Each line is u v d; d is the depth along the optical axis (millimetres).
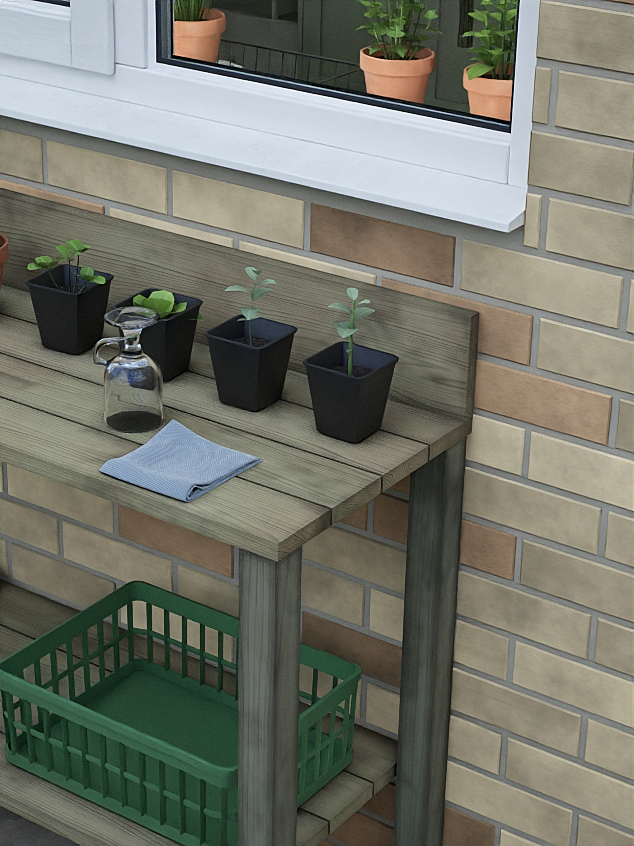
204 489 2108
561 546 2310
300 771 2404
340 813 2426
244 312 2261
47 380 2386
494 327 2252
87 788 2423
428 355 2295
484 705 2467
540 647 2383
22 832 2852
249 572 2045
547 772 2443
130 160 2506
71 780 2437
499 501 2338
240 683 2114
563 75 2083
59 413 2295
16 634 2808
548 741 2424
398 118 2304
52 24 2547
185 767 2291
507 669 2427
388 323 2314
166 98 2495
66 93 2582
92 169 2550
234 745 2549
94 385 2375
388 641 2532
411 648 2430
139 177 2505
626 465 2210
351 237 2333
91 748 2535
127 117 2495
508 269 2214
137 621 2812
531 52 2153
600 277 2145
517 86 2179
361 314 2215
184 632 2640
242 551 2040
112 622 2644
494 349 2263
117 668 2678
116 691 2665
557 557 2314
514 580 2371
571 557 2302
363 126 2325
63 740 2409
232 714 2617
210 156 2373
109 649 2774
